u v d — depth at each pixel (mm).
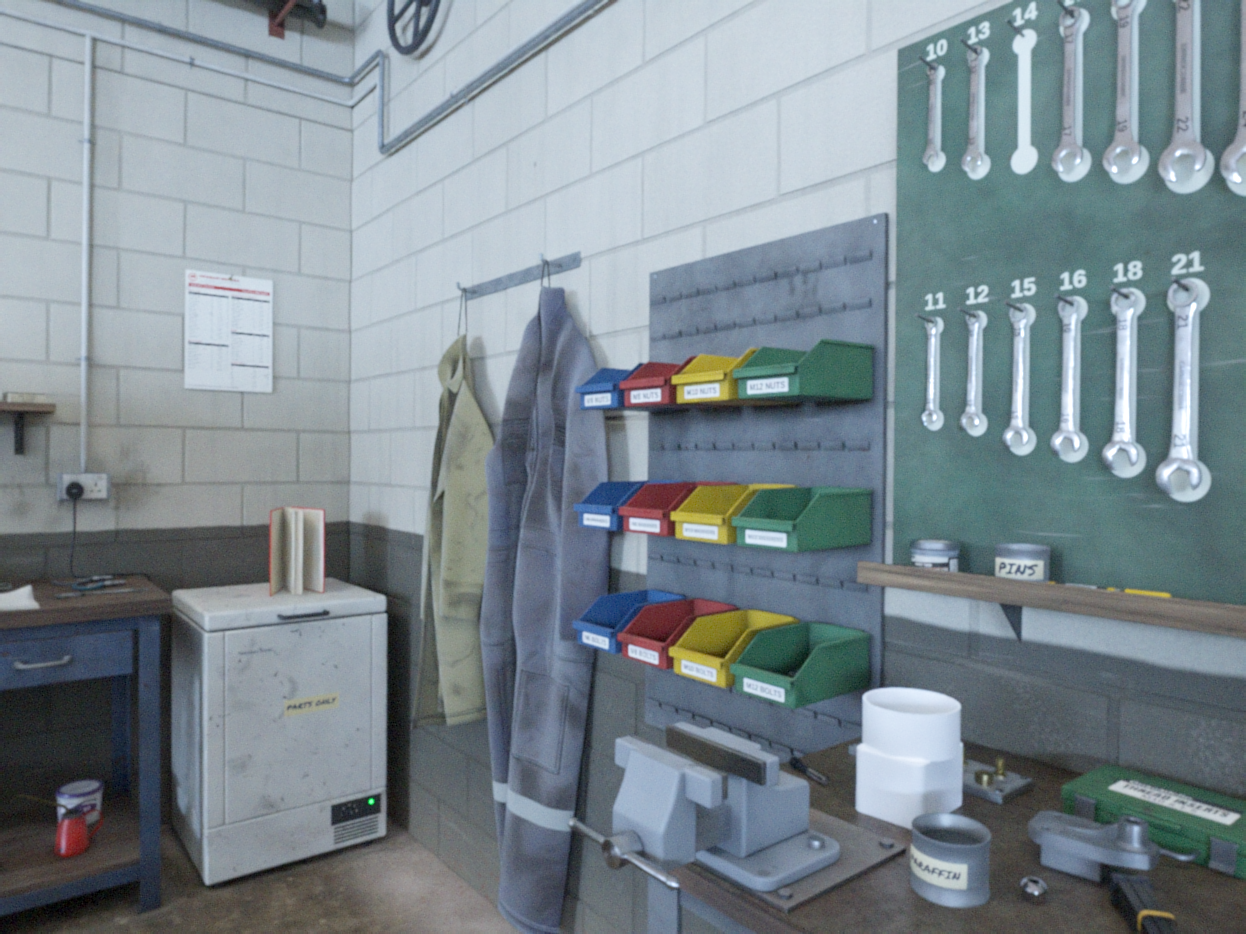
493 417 2394
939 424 1259
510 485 2074
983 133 1204
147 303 2831
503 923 2301
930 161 1271
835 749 1217
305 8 3041
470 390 2411
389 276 2982
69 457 2694
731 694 1630
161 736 2872
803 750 1490
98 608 2223
